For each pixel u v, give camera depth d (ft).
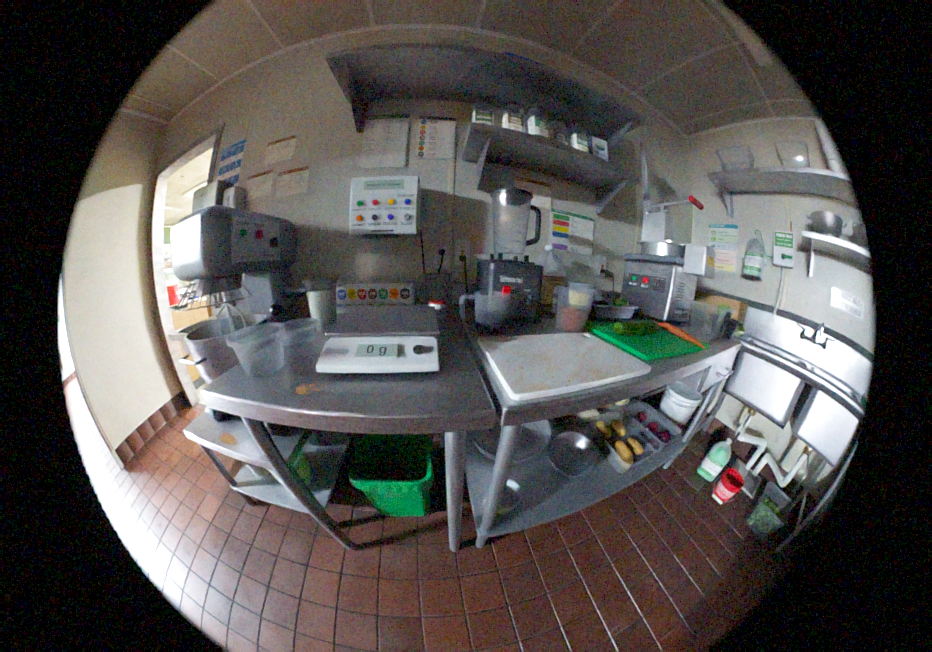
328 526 1.294
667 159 2.926
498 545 1.898
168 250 6.427
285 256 2.061
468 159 2.535
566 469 2.118
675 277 2.138
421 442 2.581
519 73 1.531
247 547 0.877
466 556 1.745
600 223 3.176
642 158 2.379
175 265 0.799
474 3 0.994
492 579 1.418
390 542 1.828
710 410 3.075
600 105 1.757
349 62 1.139
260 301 2.042
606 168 2.136
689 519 1.351
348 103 1.935
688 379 1.691
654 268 2.475
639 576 0.930
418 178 2.201
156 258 1.539
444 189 2.665
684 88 1.302
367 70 1.357
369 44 1.502
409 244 2.822
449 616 0.924
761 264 1.634
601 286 3.549
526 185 2.793
